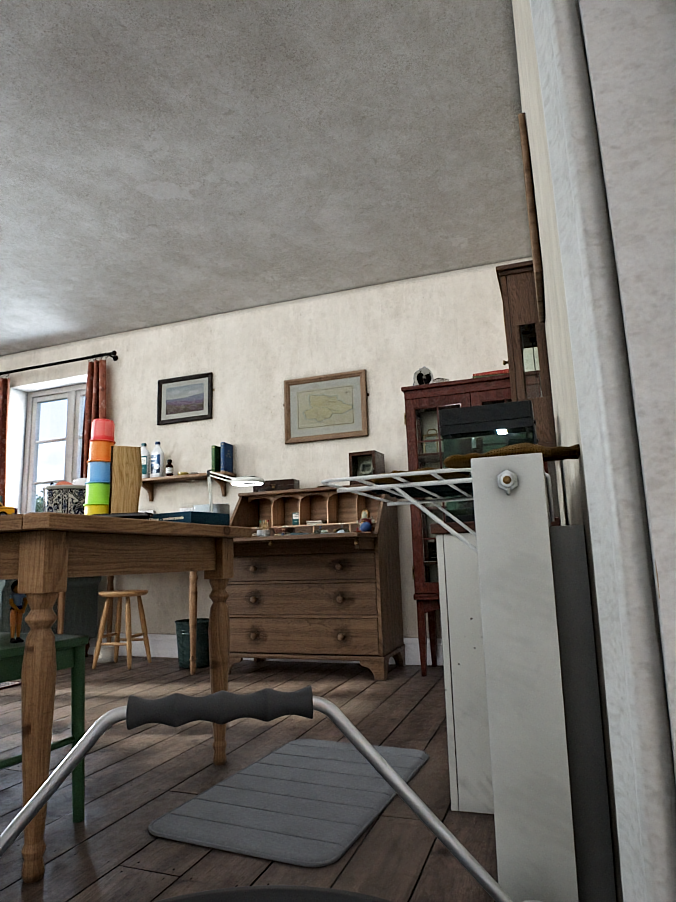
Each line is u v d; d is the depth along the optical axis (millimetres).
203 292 4048
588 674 760
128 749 2073
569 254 330
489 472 712
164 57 2127
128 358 4636
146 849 1333
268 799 1565
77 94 2280
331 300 4118
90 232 3256
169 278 3828
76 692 1527
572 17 303
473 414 1692
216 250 3503
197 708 290
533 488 692
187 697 293
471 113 2461
